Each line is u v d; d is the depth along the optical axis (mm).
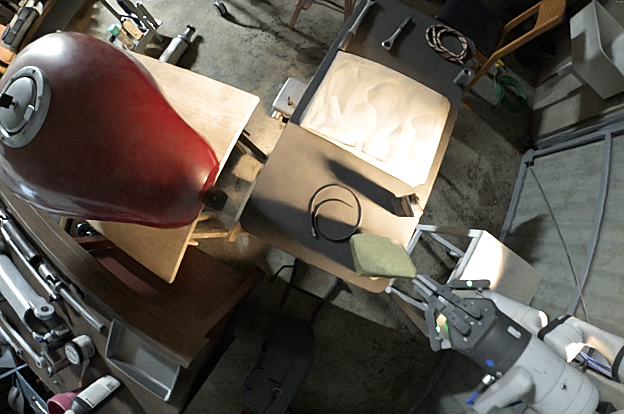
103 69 327
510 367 179
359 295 1340
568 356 320
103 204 370
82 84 300
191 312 676
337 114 627
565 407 125
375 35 673
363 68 636
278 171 637
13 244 453
